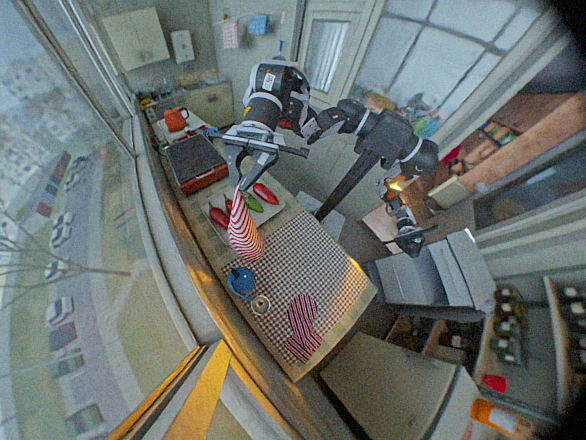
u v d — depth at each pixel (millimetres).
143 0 578
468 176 1062
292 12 571
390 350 536
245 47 1109
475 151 1062
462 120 331
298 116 227
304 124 275
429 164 253
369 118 307
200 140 655
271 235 495
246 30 932
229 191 586
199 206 555
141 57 965
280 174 1810
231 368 163
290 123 238
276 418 125
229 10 839
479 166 880
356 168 472
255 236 320
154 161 549
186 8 841
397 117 253
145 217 331
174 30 1000
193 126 918
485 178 854
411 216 318
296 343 328
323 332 340
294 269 437
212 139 734
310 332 334
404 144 275
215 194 556
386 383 388
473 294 298
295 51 837
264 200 545
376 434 214
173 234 323
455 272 401
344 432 236
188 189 537
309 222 519
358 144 378
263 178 626
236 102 1967
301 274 429
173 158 586
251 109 163
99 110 272
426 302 539
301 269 437
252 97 162
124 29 651
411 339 640
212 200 562
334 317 359
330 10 455
